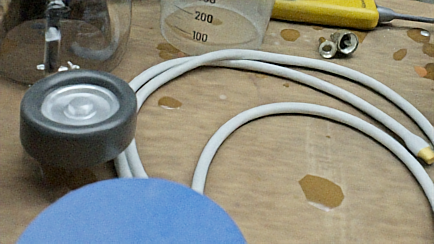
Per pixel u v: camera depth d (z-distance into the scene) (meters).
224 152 0.421
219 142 0.420
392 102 0.500
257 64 0.496
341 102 0.488
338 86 0.504
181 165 0.406
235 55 0.492
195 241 0.252
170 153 0.412
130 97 0.379
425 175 0.429
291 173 0.417
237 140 0.433
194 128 0.435
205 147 0.414
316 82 0.492
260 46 0.529
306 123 0.460
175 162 0.407
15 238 0.345
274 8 0.557
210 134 0.433
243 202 0.390
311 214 0.393
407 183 0.430
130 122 0.368
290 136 0.446
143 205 0.261
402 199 0.418
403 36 0.585
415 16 0.593
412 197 0.421
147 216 0.257
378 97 0.502
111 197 0.262
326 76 0.512
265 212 0.387
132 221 0.254
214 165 0.411
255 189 0.400
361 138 0.458
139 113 0.437
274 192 0.401
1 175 0.376
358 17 0.568
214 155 0.418
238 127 0.443
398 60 0.550
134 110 0.372
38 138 0.351
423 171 0.432
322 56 0.530
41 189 0.373
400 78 0.529
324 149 0.442
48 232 0.244
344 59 0.536
